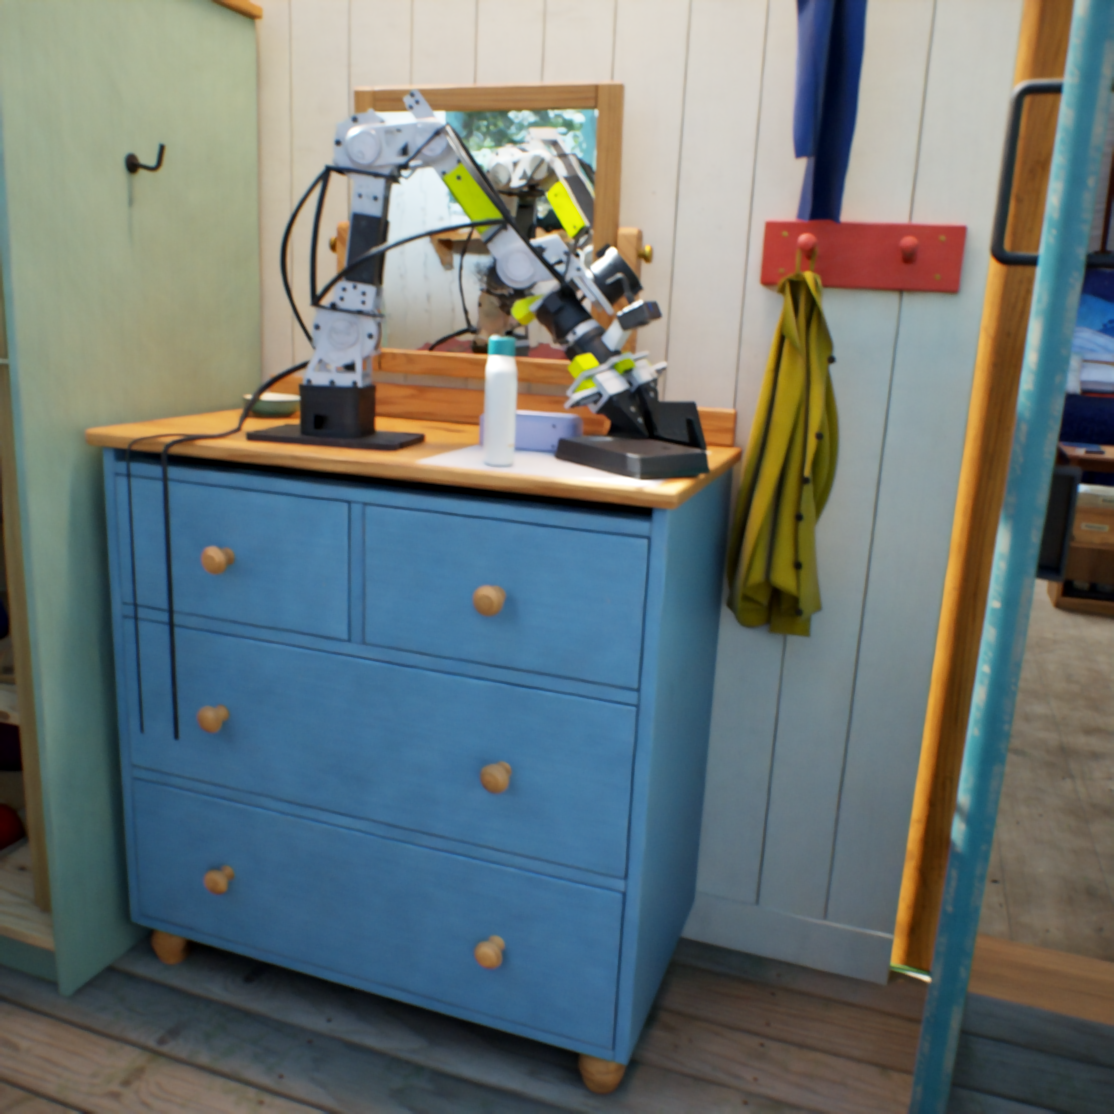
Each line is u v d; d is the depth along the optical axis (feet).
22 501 4.410
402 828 4.515
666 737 4.288
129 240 4.765
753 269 4.875
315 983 5.190
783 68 4.647
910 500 4.855
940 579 4.884
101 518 4.817
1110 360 24.181
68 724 4.775
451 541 4.126
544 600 4.043
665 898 4.749
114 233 4.671
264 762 4.681
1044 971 5.534
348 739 4.497
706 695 5.144
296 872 4.753
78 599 4.741
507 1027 4.544
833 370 4.849
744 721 5.360
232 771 4.755
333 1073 4.591
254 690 4.614
